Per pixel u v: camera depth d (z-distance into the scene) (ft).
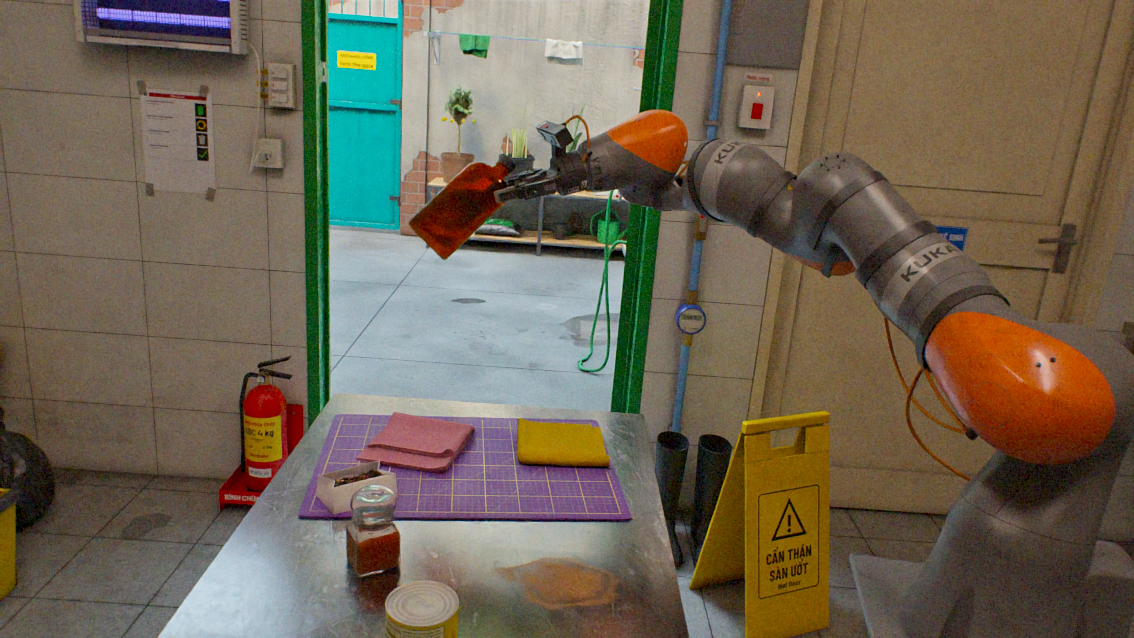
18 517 8.062
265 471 8.813
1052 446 3.162
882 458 9.697
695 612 7.748
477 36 20.570
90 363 9.071
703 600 7.935
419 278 18.623
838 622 7.761
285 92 8.108
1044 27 8.314
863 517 9.699
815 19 7.994
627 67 21.657
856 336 9.274
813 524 7.507
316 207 8.550
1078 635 3.514
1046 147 8.649
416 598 2.852
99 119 8.326
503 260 20.910
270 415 8.660
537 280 19.225
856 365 9.371
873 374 9.401
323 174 8.682
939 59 8.408
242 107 8.282
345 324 15.122
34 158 8.442
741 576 8.308
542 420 5.136
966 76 8.453
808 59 8.099
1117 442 3.317
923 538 9.340
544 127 4.987
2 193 8.546
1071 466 3.447
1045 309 9.121
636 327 8.893
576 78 21.745
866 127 8.605
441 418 5.055
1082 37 8.357
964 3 8.256
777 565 7.367
